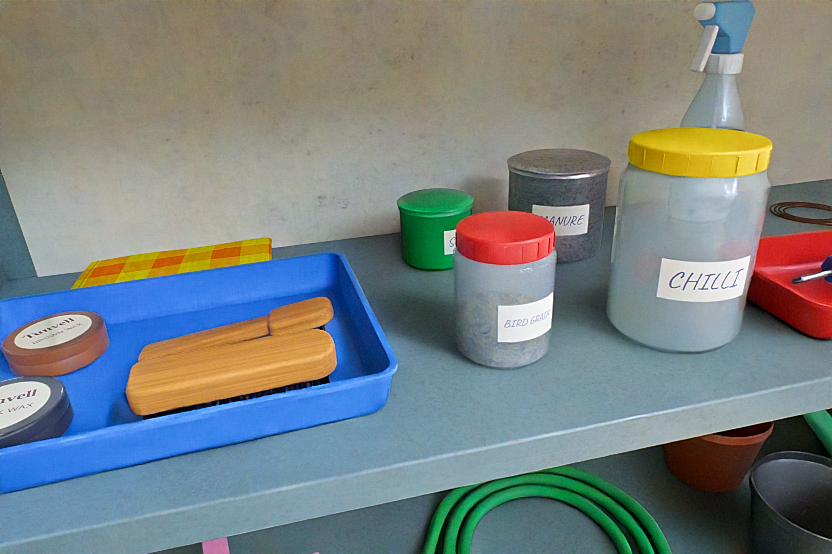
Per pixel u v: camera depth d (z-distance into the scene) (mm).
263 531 770
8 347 430
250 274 537
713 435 740
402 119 670
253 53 607
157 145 622
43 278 619
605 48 692
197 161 638
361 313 456
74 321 463
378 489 339
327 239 708
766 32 731
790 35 740
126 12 567
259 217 678
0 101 573
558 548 724
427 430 362
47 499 324
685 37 709
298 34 610
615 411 370
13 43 557
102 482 334
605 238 647
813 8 733
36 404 361
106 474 340
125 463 338
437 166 703
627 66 707
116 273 597
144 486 329
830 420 659
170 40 585
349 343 460
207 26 588
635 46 699
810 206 707
